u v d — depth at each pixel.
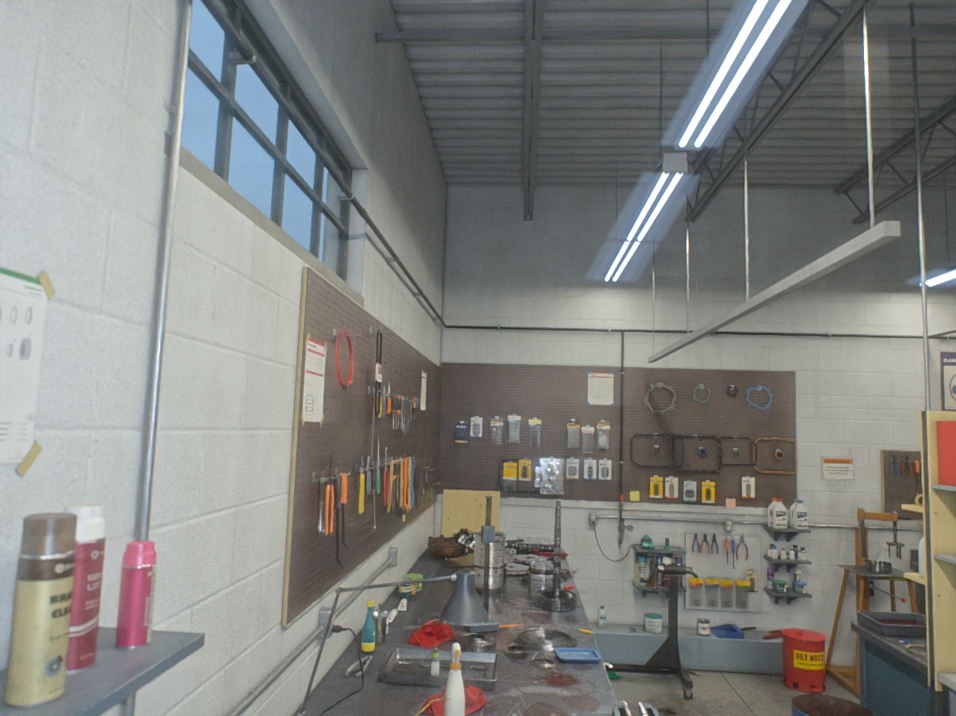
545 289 5.818
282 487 2.050
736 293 5.692
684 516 5.531
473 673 2.619
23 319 0.968
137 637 1.054
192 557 1.494
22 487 0.976
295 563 2.128
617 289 5.771
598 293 5.780
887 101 4.240
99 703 0.856
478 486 5.663
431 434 5.261
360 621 3.117
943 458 2.827
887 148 4.961
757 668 5.131
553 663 2.765
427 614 3.441
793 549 5.370
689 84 4.175
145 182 1.272
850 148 4.982
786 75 3.993
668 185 3.528
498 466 5.647
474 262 5.891
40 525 0.848
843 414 5.522
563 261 5.832
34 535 0.846
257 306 1.824
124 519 1.233
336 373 2.542
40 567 0.841
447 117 4.653
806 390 5.564
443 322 5.524
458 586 1.987
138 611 1.057
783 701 4.607
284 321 2.032
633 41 3.737
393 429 3.484
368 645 2.823
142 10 1.246
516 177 5.782
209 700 1.593
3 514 0.941
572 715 2.268
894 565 5.368
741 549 5.450
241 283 1.717
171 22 1.348
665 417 5.607
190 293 1.455
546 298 5.809
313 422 2.276
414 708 2.283
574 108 4.538
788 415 5.534
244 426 1.757
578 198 5.882
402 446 3.992
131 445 1.249
